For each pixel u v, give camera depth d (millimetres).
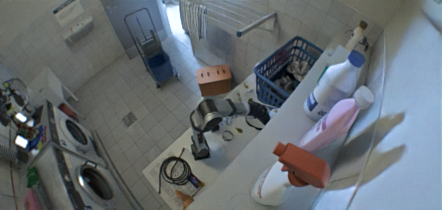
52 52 1609
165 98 2178
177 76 2259
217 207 359
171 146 912
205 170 843
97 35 2103
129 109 2099
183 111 2070
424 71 172
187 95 2195
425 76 165
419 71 192
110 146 1822
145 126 1967
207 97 558
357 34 497
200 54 2439
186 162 858
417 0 239
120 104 2145
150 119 2017
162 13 2484
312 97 431
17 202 523
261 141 444
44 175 698
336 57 466
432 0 146
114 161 1728
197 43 2282
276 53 930
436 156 88
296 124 467
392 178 158
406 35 301
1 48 842
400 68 293
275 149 180
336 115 275
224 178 396
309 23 985
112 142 1851
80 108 2128
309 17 952
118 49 2589
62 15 1428
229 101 599
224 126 973
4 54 916
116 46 2519
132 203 1390
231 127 969
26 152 765
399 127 207
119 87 2309
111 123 1990
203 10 1184
